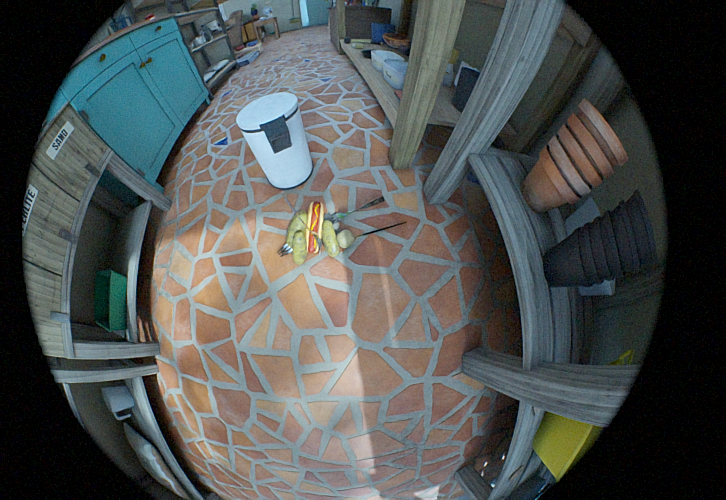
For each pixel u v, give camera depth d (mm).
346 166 616
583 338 142
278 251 496
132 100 255
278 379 383
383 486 200
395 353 409
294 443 297
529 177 255
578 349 133
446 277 477
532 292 213
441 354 398
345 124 707
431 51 213
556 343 163
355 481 222
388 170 610
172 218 569
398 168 604
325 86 869
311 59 1146
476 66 537
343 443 303
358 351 415
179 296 457
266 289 473
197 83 695
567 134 114
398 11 809
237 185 606
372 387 376
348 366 400
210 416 303
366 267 494
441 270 483
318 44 1461
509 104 184
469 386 349
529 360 168
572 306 183
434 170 478
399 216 545
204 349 400
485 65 162
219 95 991
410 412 338
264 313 451
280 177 524
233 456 235
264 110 342
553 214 270
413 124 419
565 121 226
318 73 973
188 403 307
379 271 489
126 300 321
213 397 338
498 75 150
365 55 699
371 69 630
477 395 331
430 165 622
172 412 267
